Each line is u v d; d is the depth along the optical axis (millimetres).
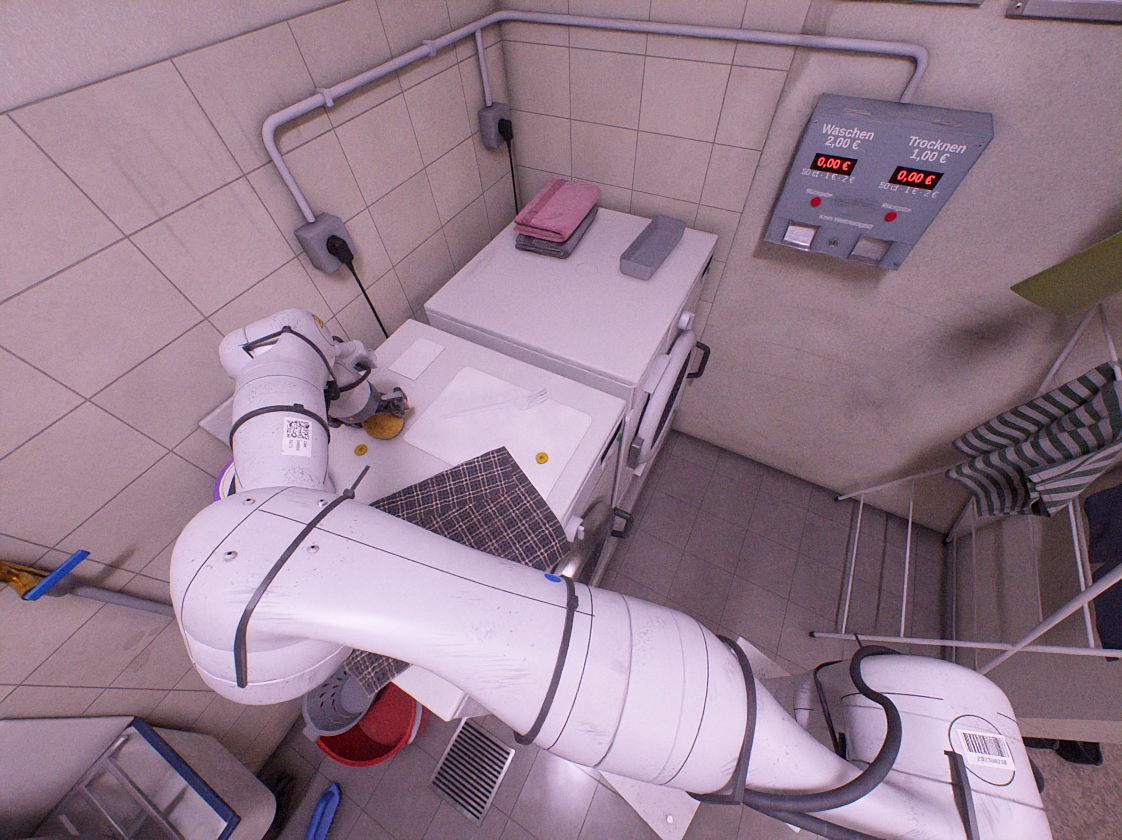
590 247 1125
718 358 1516
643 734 204
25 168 488
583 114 1105
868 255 957
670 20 881
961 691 247
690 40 890
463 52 973
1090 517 1022
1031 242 875
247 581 189
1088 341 955
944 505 1525
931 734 241
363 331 1018
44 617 665
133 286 611
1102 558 943
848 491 1714
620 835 1185
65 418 599
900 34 751
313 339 428
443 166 1048
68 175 519
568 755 212
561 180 1157
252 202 706
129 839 739
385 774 1283
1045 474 750
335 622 191
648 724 204
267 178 713
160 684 888
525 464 745
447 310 1000
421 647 197
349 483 741
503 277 1065
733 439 1816
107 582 726
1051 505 807
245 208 700
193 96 592
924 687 253
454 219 1153
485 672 200
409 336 954
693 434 1926
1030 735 1164
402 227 1005
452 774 1274
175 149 596
